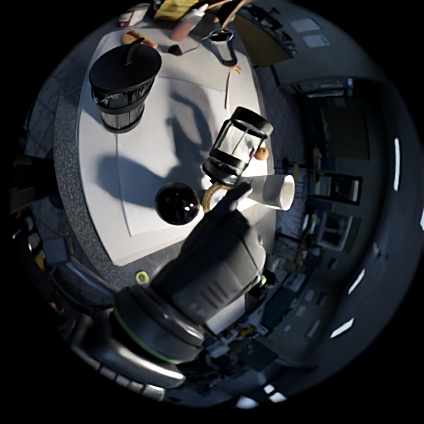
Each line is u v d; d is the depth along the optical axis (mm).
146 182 278
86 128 154
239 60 367
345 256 3162
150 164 277
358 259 2628
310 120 3078
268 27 474
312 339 1791
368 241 2278
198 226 93
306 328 2412
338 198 3186
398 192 808
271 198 328
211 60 295
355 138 2068
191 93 295
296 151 2958
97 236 215
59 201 395
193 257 73
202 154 360
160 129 273
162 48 183
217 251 76
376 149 1548
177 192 208
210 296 63
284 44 740
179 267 68
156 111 253
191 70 270
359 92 1154
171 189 208
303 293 4050
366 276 1566
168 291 57
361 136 1862
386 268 705
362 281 1675
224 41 167
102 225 219
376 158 1644
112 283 236
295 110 2840
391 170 1131
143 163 266
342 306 2087
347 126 2135
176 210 205
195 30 202
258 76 1689
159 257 330
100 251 220
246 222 94
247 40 737
